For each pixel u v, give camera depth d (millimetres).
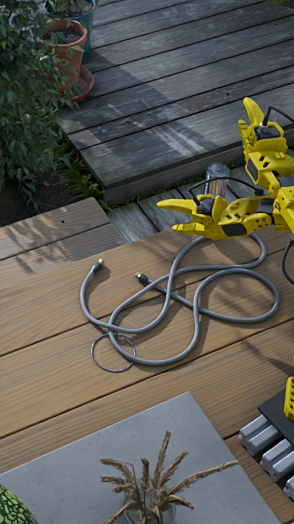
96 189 2435
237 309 1175
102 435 1002
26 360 1129
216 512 914
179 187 2453
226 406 1049
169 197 2419
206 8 3119
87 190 2436
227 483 941
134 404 1061
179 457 804
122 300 1204
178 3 3168
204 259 1259
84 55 2861
